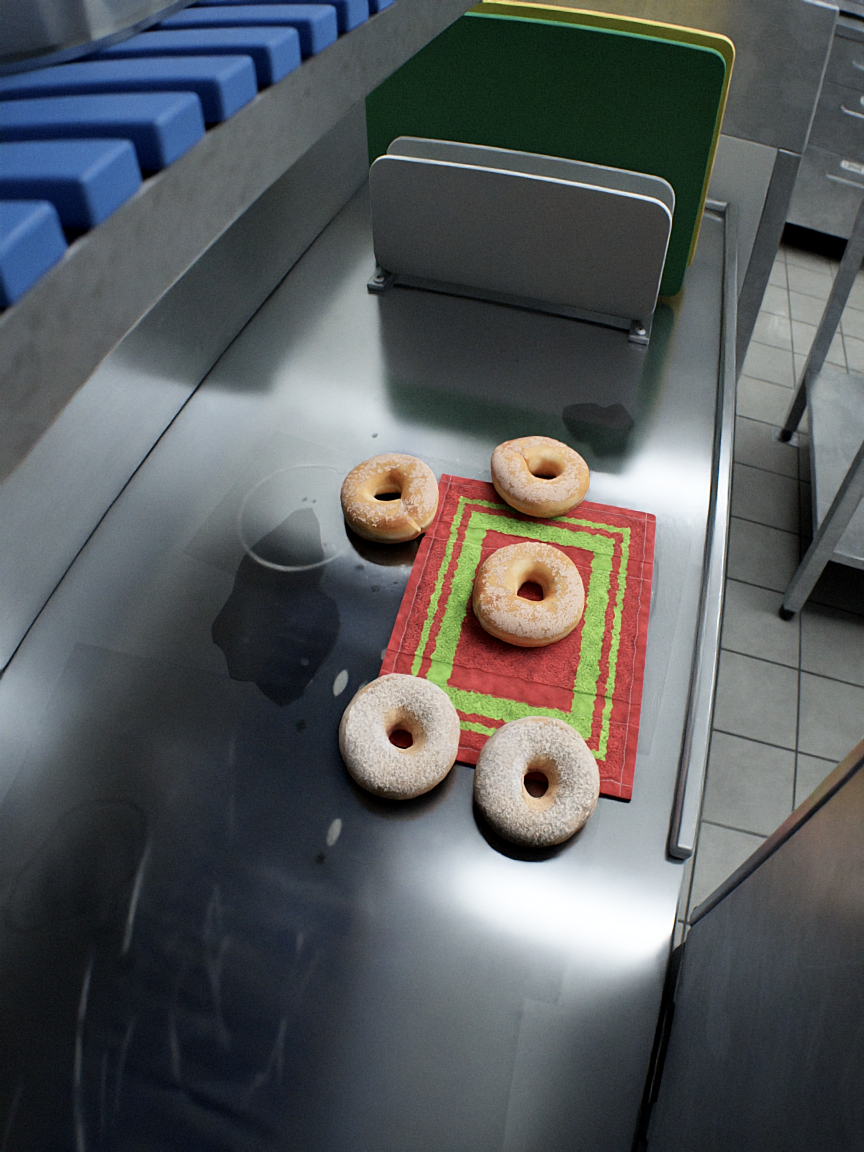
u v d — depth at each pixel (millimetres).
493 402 736
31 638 574
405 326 814
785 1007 251
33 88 195
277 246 842
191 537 636
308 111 240
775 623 1666
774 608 1691
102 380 602
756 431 2054
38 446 543
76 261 155
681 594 599
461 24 678
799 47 816
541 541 626
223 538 635
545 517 632
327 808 496
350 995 424
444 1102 387
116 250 168
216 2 246
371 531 613
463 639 570
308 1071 396
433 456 691
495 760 479
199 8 238
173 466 688
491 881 467
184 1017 411
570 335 805
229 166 204
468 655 562
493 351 786
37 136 173
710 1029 330
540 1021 414
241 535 637
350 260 901
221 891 460
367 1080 394
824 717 1520
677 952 445
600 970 431
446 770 487
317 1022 413
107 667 559
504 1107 385
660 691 547
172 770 510
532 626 545
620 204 713
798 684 1570
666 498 661
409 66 729
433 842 482
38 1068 385
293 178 832
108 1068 389
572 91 699
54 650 567
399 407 732
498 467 640
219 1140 369
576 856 475
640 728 530
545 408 732
